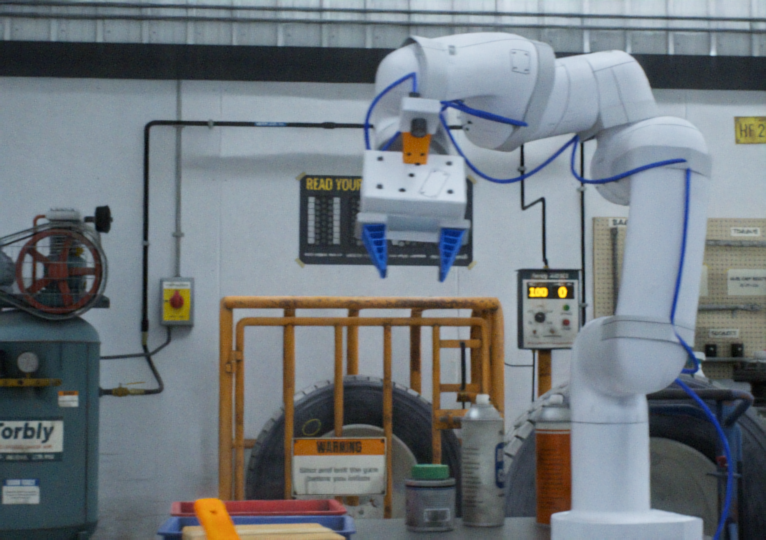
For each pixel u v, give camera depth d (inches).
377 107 55.14
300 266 277.45
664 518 56.27
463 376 245.54
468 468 83.86
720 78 287.74
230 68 278.00
